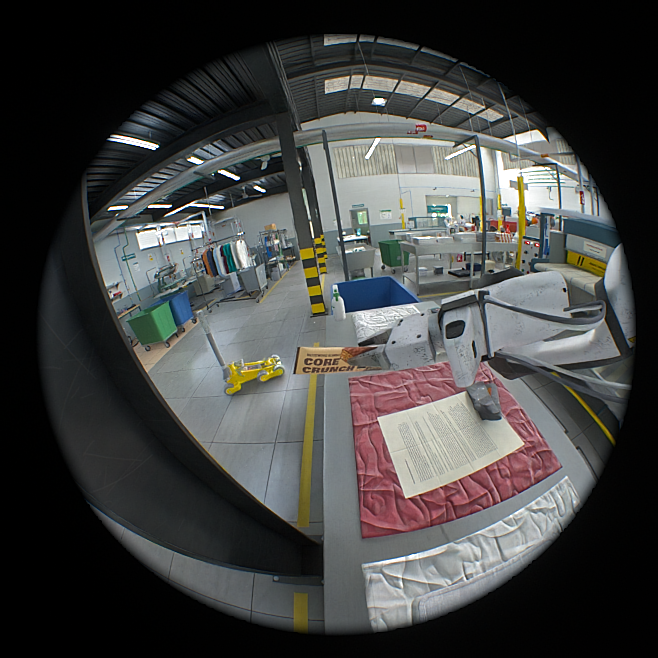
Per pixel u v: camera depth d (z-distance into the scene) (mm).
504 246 3189
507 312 196
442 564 210
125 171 1956
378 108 6419
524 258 1783
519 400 481
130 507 171
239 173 4833
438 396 581
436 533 270
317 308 3482
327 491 395
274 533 601
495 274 247
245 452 1407
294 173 2481
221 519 381
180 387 2250
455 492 332
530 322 179
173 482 294
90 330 186
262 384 2132
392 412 566
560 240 1385
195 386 2237
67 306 148
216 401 1966
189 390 2178
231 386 1983
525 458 333
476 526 254
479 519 264
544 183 5109
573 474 230
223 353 2874
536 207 6203
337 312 1132
